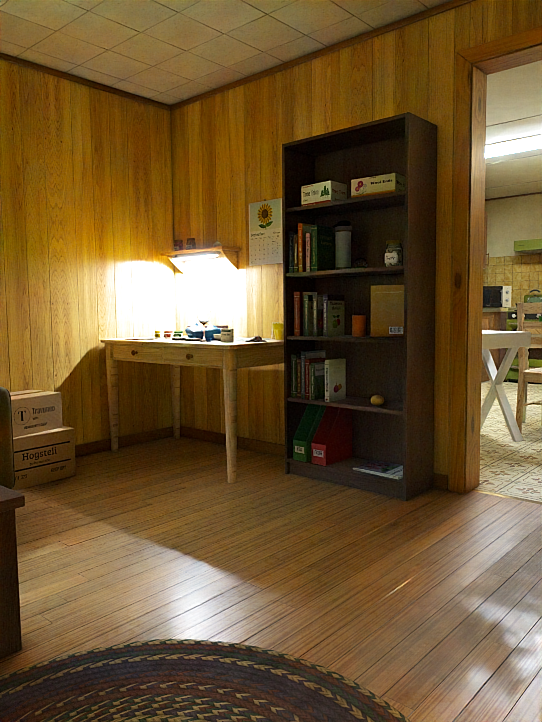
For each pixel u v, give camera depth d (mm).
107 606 1858
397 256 2882
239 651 1593
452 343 2925
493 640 1645
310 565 2142
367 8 2876
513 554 2216
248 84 3713
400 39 3011
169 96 4024
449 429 2984
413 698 1405
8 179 3394
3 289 3403
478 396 3005
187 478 3271
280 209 3603
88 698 1407
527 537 2378
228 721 1323
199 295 4155
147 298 4150
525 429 4484
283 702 1385
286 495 2951
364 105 3176
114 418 3880
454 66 2840
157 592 1946
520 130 4883
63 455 3290
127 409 4070
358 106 3200
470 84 2785
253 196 3752
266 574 2070
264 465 3527
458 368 2913
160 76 3682
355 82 3202
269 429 3801
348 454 3316
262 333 3784
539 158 5810
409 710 1361
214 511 2729
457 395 2927
